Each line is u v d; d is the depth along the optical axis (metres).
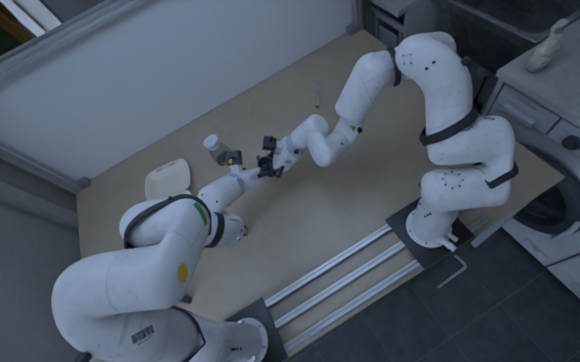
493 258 1.511
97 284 0.363
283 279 0.921
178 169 1.253
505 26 1.096
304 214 1.015
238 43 1.221
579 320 1.311
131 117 1.233
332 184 1.048
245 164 1.187
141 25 1.005
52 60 0.956
